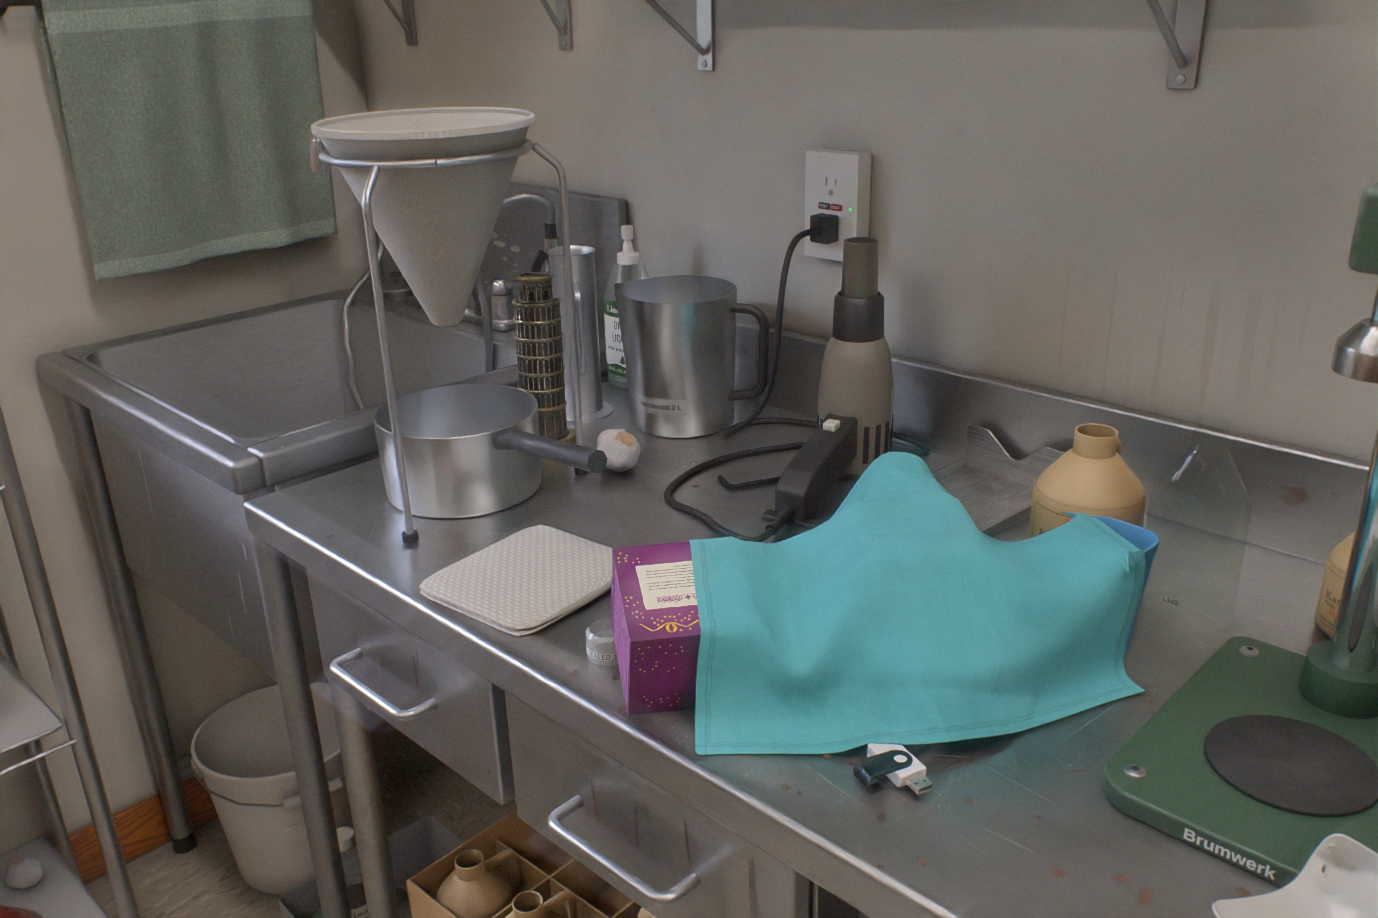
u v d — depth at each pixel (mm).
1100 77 1063
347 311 1877
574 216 1611
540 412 1316
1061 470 990
